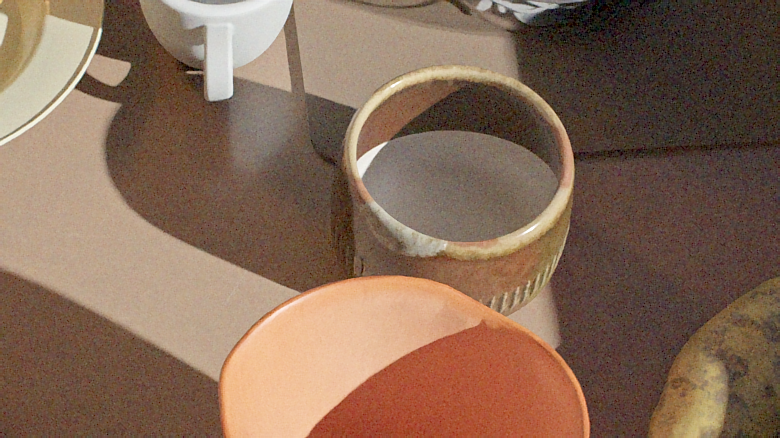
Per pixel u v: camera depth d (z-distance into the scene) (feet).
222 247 2.748
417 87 2.694
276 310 2.284
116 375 2.626
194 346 2.657
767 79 2.955
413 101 2.725
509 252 2.557
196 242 2.750
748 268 2.777
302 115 2.882
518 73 2.934
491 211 2.770
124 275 2.713
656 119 2.901
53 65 2.831
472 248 2.538
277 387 2.325
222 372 2.232
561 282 2.747
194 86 2.901
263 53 2.942
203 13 2.757
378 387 2.410
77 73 2.818
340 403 2.405
